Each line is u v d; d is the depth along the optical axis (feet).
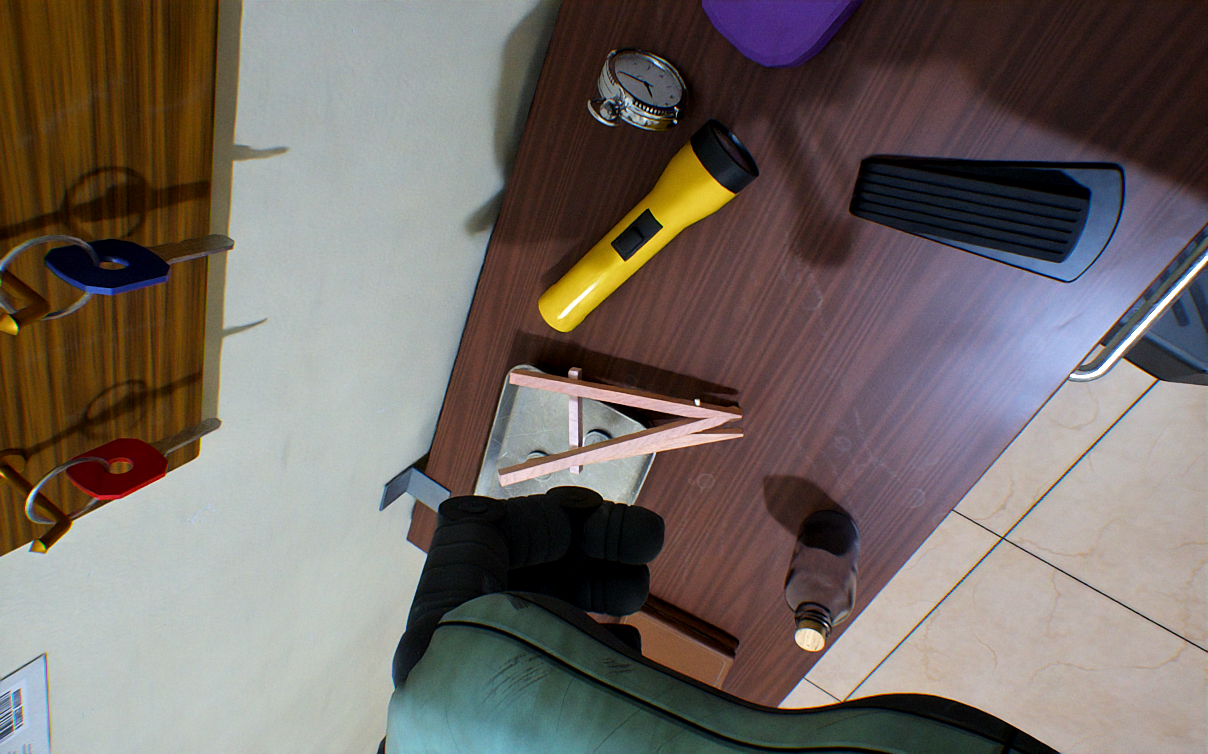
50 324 0.686
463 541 0.525
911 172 1.072
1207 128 0.943
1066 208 0.965
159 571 1.128
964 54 1.023
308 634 1.843
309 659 1.946
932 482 1.287
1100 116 0.984
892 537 1.363
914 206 1.084
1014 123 1.029
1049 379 1.138
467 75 1.188
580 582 0.665
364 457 1.598
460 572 0.473
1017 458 4.071
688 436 1.372
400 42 0.998
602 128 1.303
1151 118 0.962
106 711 1.201
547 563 0.668
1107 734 4.480
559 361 1.545
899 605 4.768
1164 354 2.893
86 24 0.580
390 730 0.397
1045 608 4.338
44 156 0.603
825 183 1.172
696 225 1.296
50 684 1.039
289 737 2.138
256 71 0.807
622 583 0.659
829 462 1.360
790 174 1.191
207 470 1.105
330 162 0.997
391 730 0.395
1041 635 4.415
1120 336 1.207
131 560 1.053
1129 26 0.937
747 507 1.480
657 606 1.662
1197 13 0.907
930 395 1.229
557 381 1.412
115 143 0.651
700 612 1.645
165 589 1.168
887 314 1.209
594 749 0.321
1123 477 3.868
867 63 1.080
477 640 0.375
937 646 4.762
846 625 1.485
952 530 4.405
